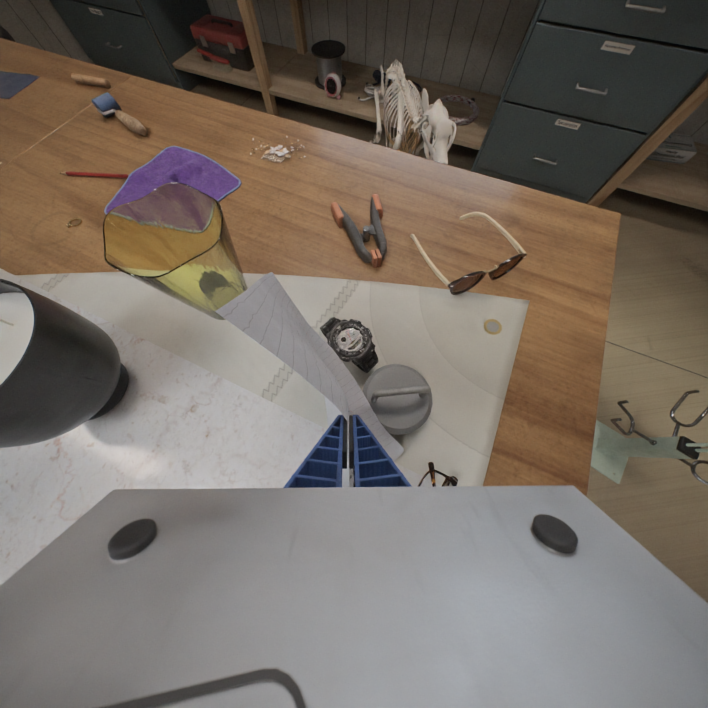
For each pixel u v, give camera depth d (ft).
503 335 1.279
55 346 0.799
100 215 1.600
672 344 4.066
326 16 5.731
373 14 5.402
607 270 1.419
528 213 1.578
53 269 1.451
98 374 0.934
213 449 1.090
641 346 4.058
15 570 0.944
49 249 1.504
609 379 3.866
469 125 5.216
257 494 0.169
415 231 1.532
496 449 1.089
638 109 3.719
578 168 4.568
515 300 1.352
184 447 1.094
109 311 1.347
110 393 1.013
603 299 1.352
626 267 4.611
